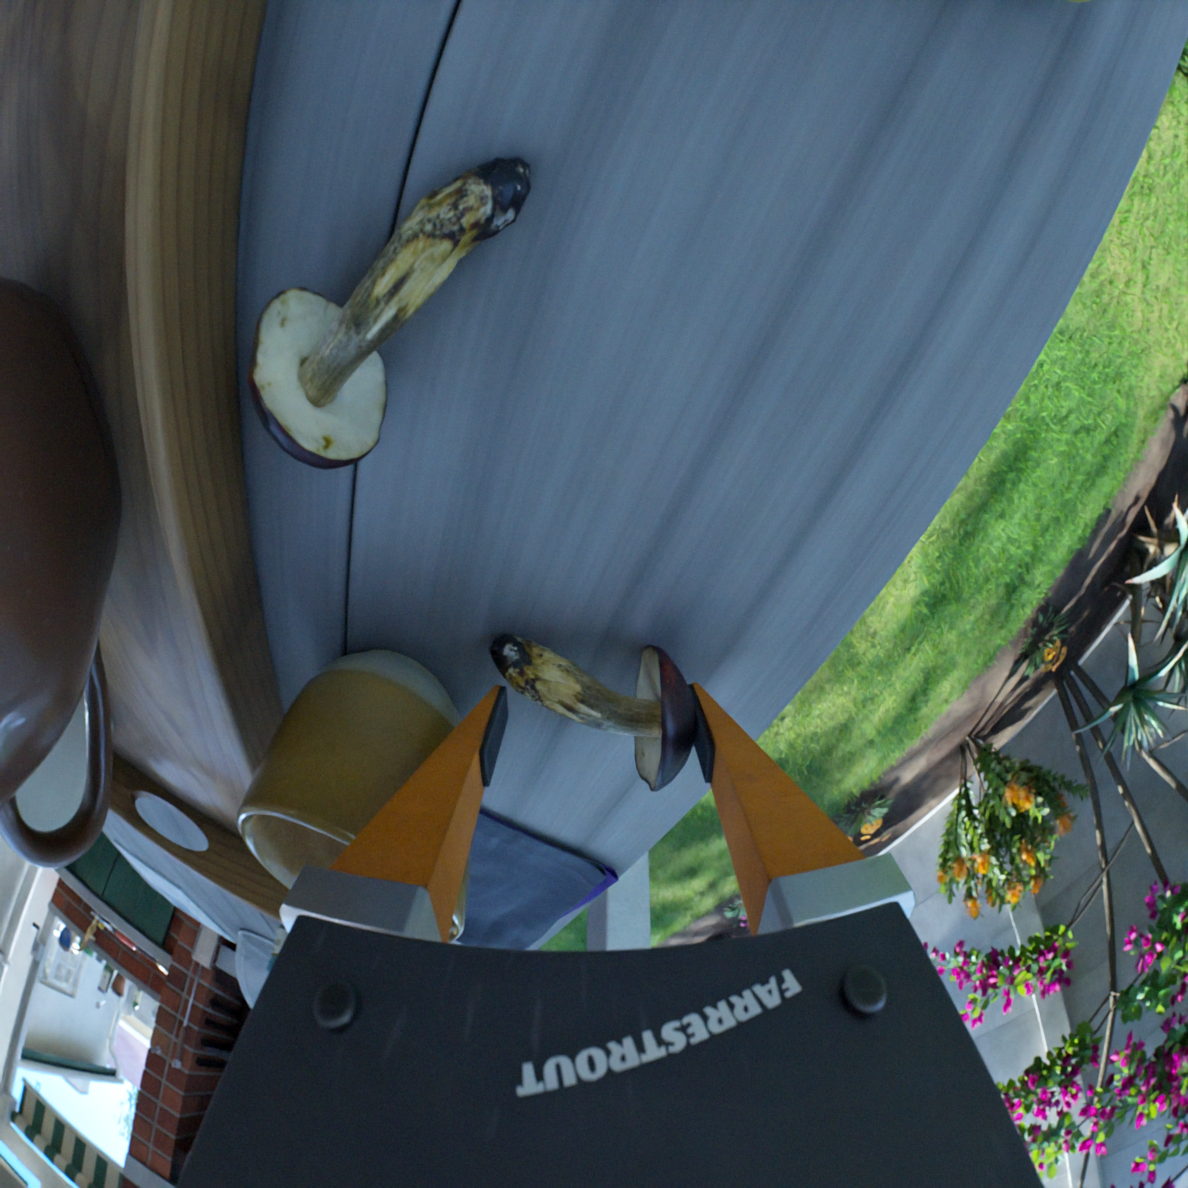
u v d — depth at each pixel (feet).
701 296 0.281
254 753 0.464
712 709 0.427
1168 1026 1.261
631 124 0.218
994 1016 3.849
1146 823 2.700
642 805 0.644
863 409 0.319
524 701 0.515
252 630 0.419
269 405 0.206
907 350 0.287
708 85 0.201
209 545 0.305
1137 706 2.504
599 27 0.182
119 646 0.451
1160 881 2.297
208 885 1.344
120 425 0.264
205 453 0.270
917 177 0.214
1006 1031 3.589
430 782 0.319
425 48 0.180
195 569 0.289
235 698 0.399
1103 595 3.482
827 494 0.364
